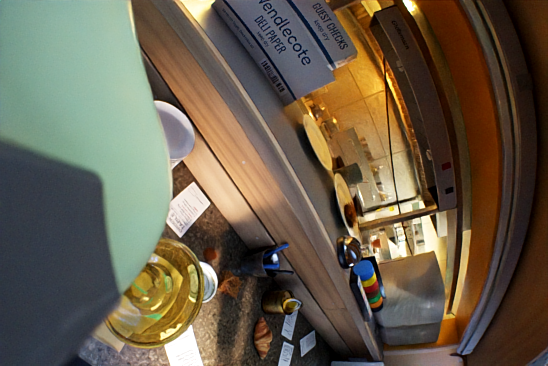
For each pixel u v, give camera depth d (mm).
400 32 246
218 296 491
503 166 214
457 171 400
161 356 329
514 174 191
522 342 180
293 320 725
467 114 275
